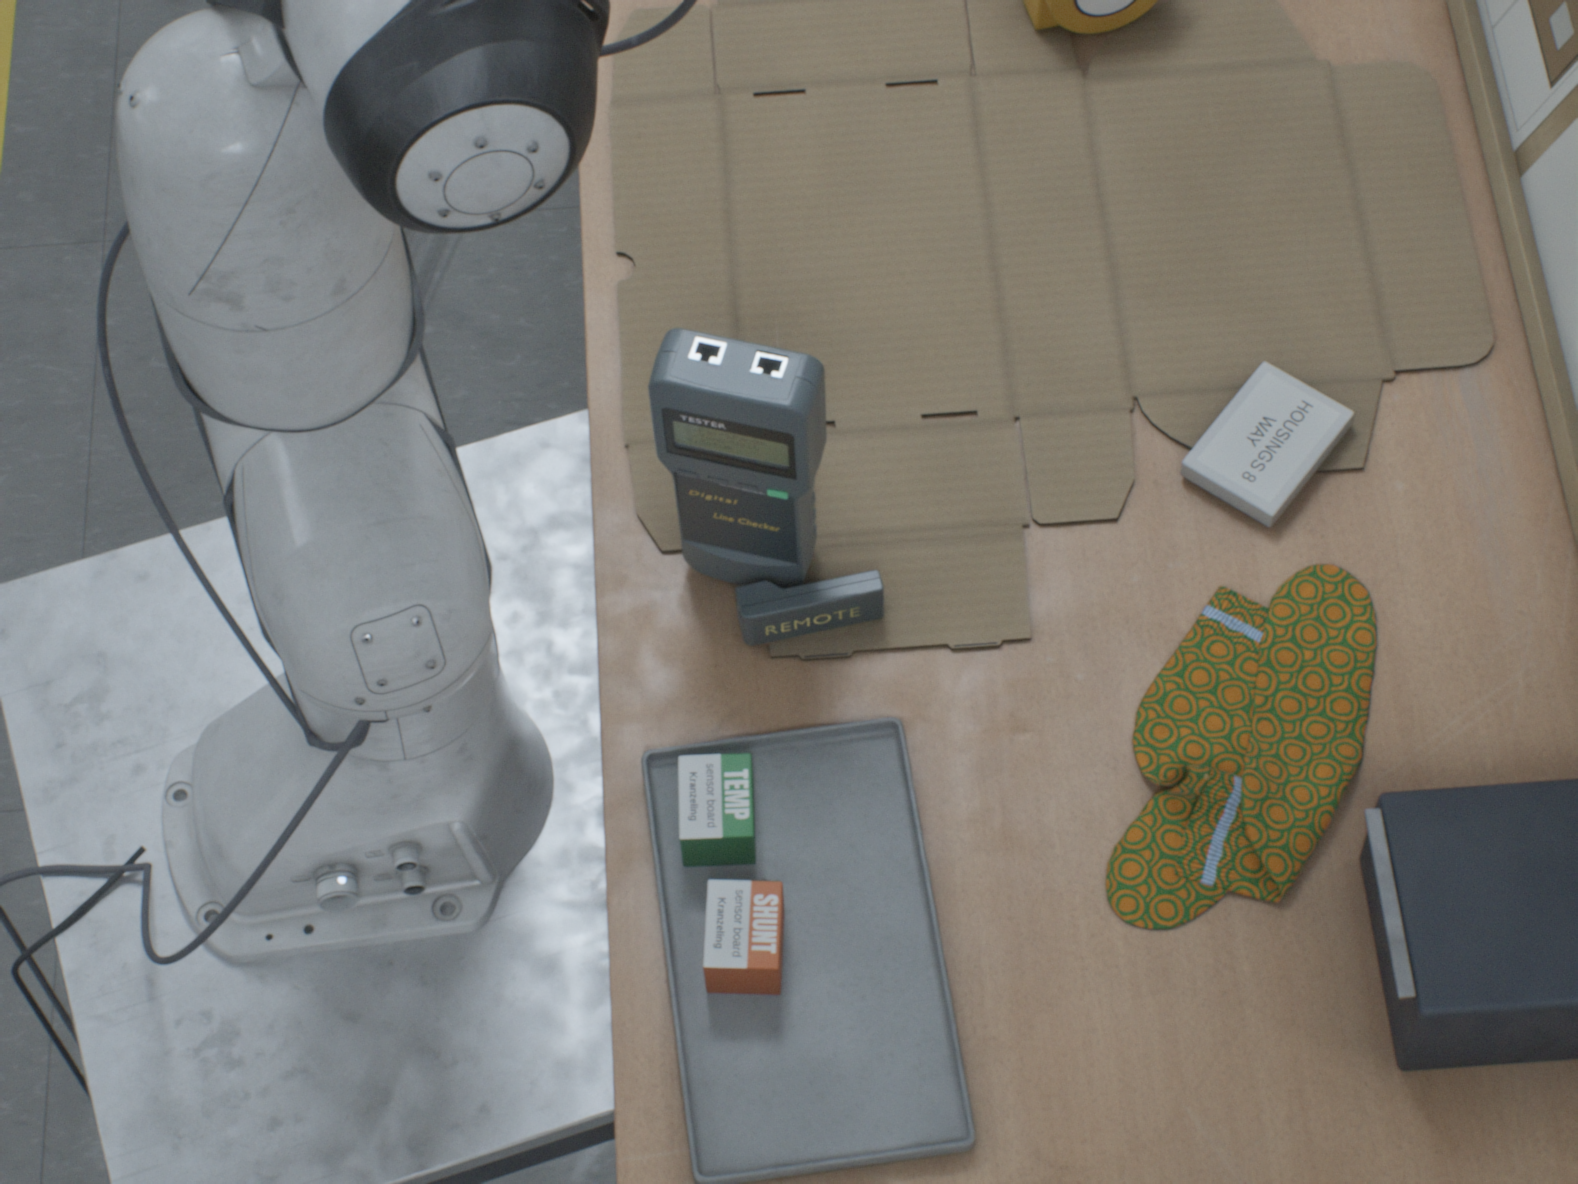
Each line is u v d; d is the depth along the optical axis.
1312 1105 1.465
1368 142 1.769
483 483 1.814
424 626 1.337
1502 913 1.433
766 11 1.840
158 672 1.754
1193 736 1.570
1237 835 1.535
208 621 1.771
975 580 1.623
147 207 1.186
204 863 1.676
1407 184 1.752
